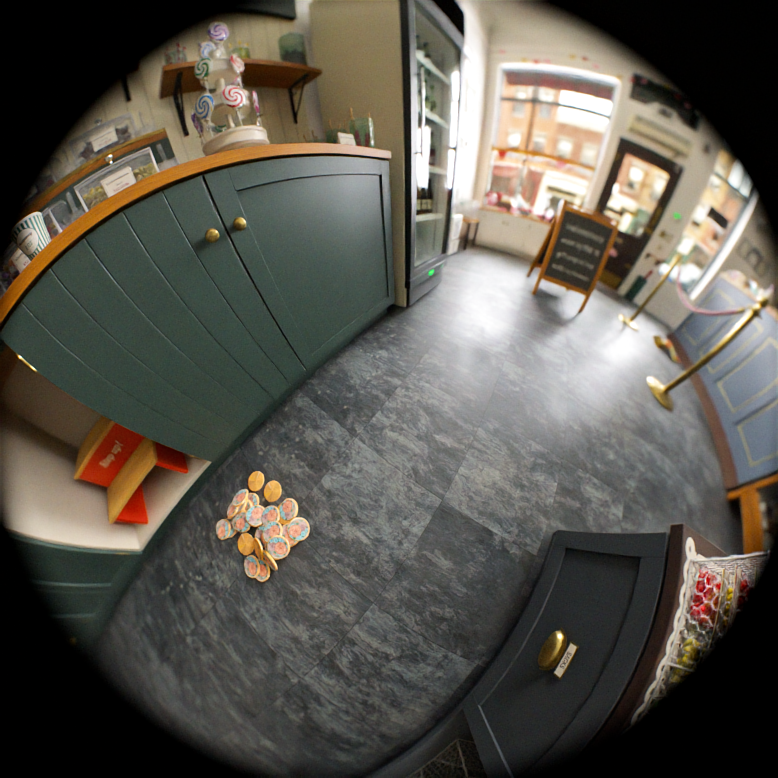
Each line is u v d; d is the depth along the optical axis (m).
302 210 0.409
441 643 0.274
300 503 0.545
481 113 1.073
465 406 0.745
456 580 0.389
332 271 0.629
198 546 0.406
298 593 0.368
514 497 0.517
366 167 0.448
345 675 0.210
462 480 0.573
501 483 0.551
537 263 1.449
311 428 0.719
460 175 1.619
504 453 0.613
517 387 0.787
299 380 0.840
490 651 0.234
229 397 0.505
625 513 0.379
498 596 0.340
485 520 0.487
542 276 1.244
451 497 0.543
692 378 0.654
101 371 0.160
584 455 0.558
